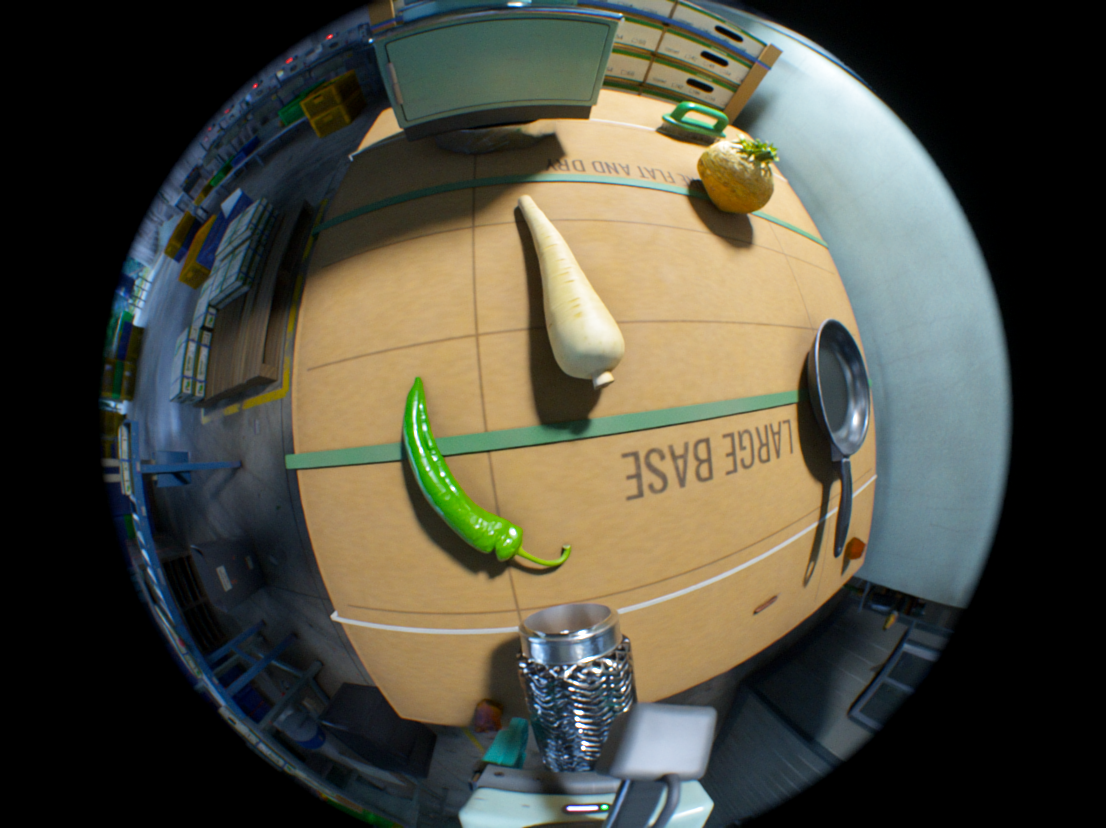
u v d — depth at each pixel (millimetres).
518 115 206
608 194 273
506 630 222
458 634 217
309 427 218
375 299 236
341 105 782
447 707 200
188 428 764
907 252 145
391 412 230
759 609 245
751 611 250
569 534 237
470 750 808
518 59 113
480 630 219
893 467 283
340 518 215
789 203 330
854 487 287
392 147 253
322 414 221
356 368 229
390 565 217
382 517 221
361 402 227
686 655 237
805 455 274
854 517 284
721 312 273
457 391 238
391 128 257
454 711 200
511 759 62
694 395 260
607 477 245
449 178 255
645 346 259
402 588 216
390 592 213
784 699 642
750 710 787
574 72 140
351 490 219
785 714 507
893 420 286
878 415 330
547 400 245
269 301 809
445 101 153
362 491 220
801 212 334
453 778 703
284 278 892
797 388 279
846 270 337
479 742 832
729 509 255
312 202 999
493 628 221
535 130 243
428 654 209
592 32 75
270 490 874
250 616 717
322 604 852
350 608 204
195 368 604
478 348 242
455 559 225
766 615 252
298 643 775
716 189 251
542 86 160
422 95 133
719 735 930
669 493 249
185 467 424
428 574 220
